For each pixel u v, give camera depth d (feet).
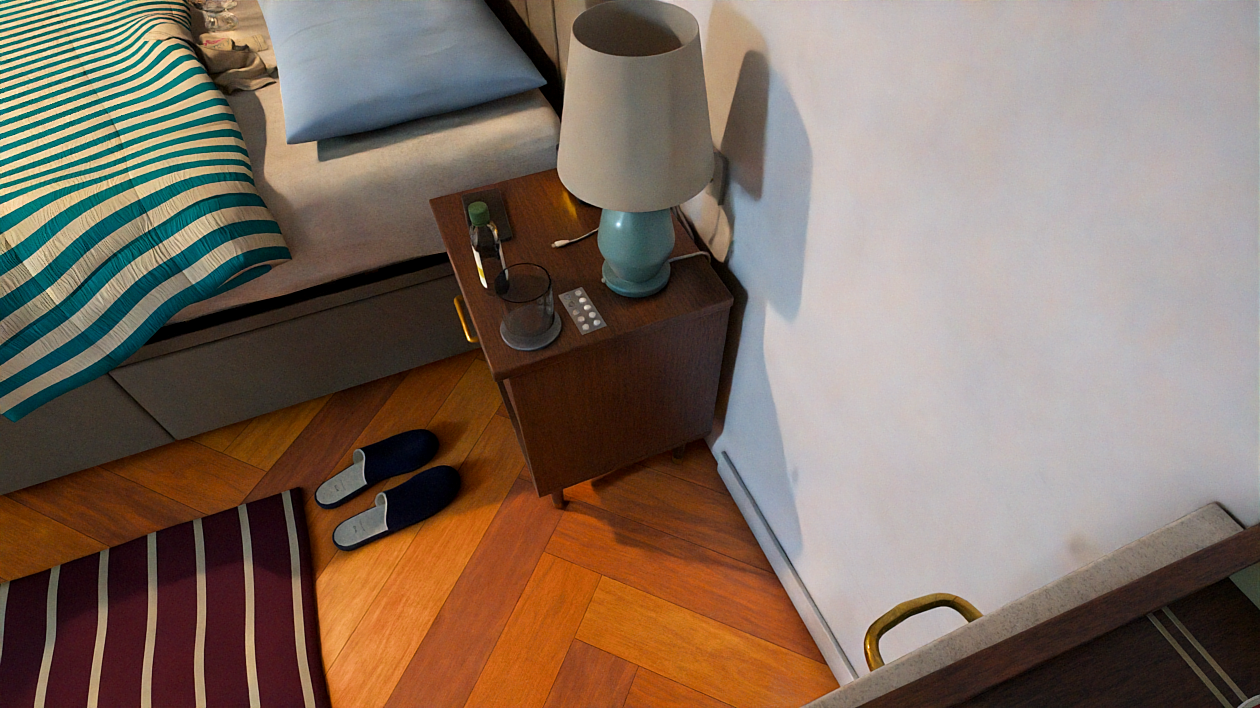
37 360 3.578
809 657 4.043
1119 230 1.551
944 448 2.399
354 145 4.159
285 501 4.703
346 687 3.960
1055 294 1.766
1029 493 2.078
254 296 4.169
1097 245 1.613
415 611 4.239
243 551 4.476
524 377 3.278
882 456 2.797
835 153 2.456
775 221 3.020
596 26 2.741
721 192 3.406
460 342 5.281
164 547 4.493
